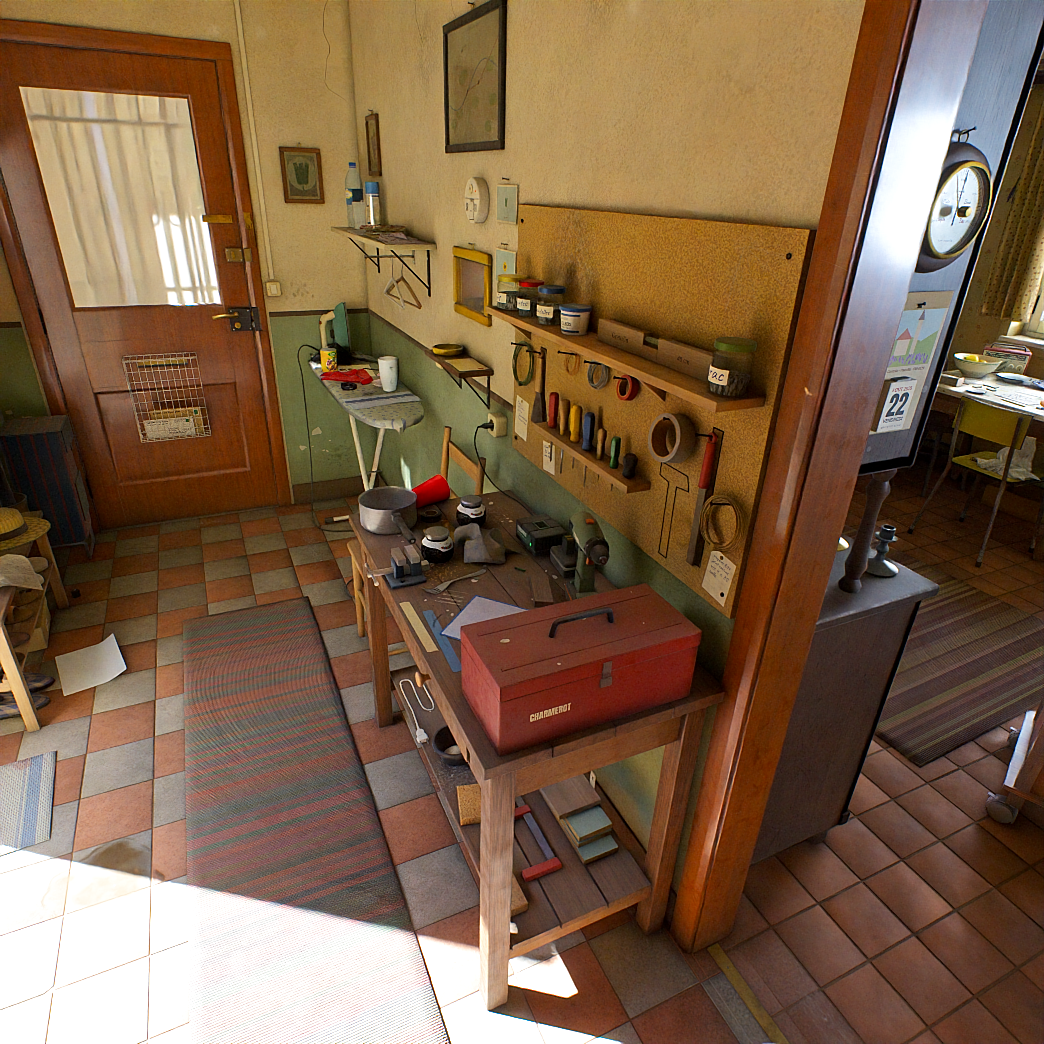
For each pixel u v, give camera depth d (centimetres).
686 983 163.2
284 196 327.8
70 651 268.4
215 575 322.7
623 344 142.9
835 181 95.7
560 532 185.1
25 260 297.8
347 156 333.0
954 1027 156.4
